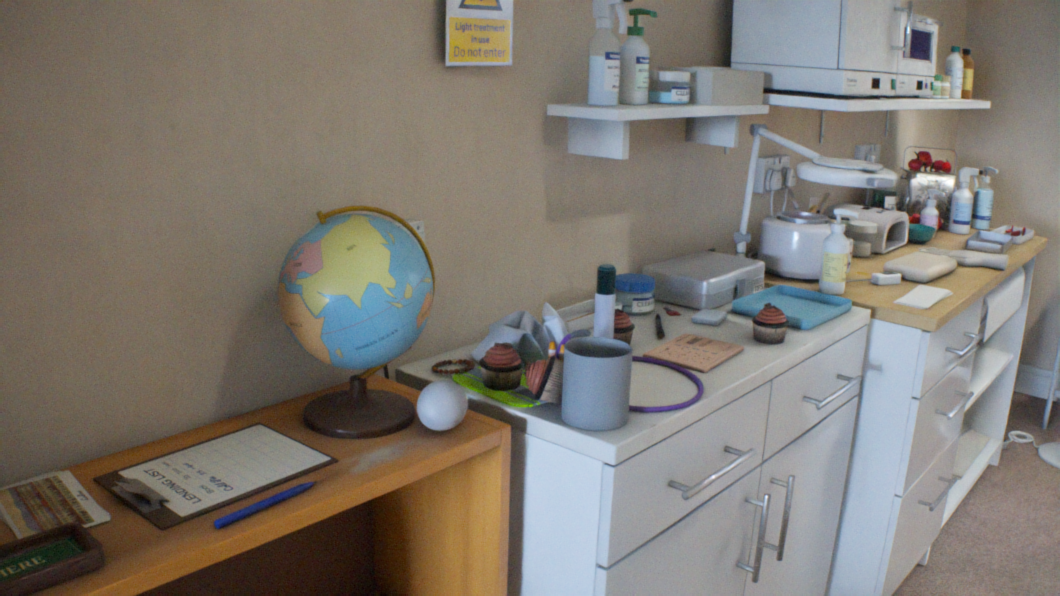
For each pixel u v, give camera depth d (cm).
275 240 123.3
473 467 124.9
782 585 174.2
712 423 134.6
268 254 122.9
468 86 144.6
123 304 108.0
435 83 139.2
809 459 169.6
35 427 101.9
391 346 112.9
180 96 108.1
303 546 133.9
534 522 127.5
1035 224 342.8
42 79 94.5
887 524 188.8
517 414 125.7
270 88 117.6
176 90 107.5
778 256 201.7
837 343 168.3
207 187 113.8
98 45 98.6
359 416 117.8
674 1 182.9
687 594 141.2
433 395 115.7
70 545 84.9
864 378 187.1
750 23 191.1
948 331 187.8
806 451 167.4
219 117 112.9
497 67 148.6
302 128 122.8
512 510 130.1
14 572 79.3
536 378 126.0
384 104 132.7
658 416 124.6
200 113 110.7
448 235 148.0
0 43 89.9
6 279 96.1
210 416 120.8
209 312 117.7
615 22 169.6
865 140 277.0
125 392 110.4
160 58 105.0
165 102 106.8
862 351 180.6
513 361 131.6
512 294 162.8
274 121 119.2
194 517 93.9
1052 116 329.4
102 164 102.3
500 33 144.0
